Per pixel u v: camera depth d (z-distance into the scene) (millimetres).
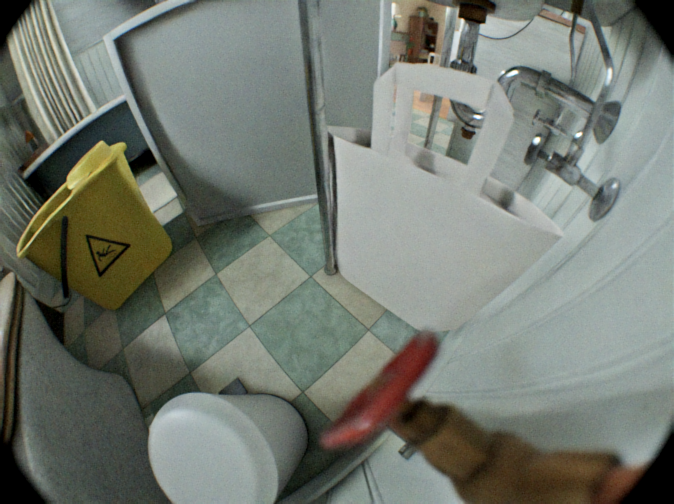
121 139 863
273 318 545
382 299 529
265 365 466
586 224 141
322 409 401
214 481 126
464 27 191
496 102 131
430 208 265
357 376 447
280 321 540
